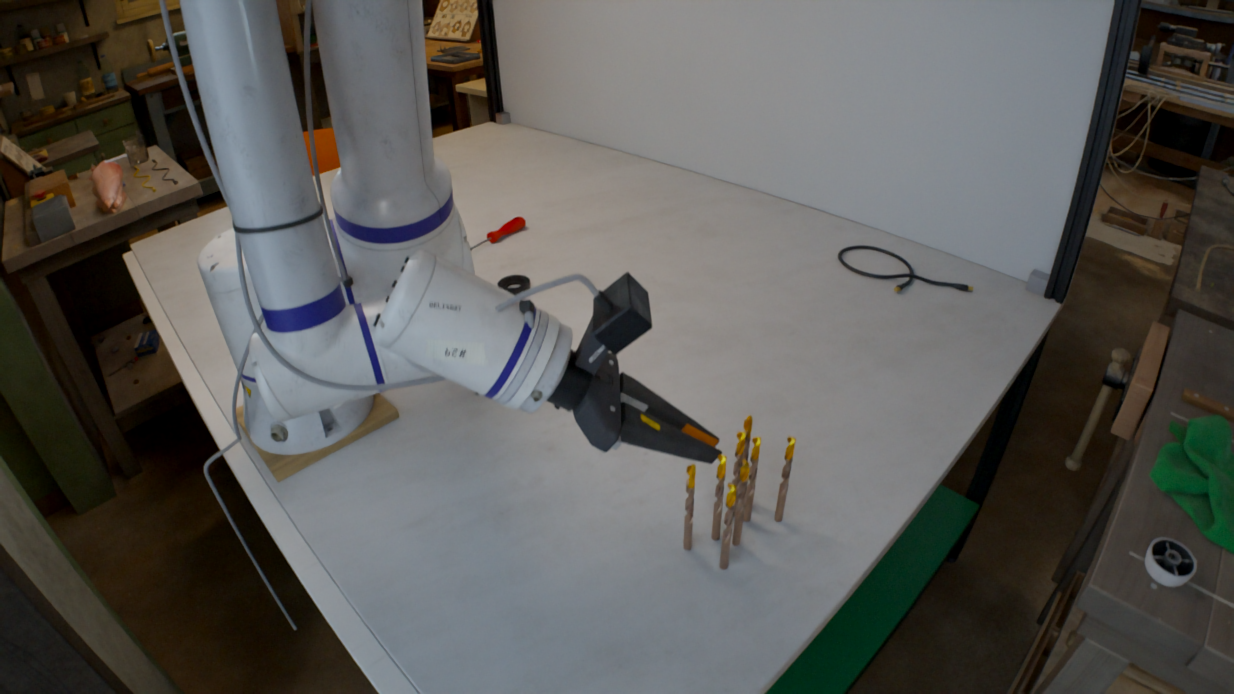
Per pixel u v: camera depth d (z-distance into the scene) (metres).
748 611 0.691
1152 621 0.546
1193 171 3.738
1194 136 3.608
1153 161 3.926
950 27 1.149
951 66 1.185
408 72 0.683
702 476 0.863
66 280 2.599
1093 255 3.078
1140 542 0.625
